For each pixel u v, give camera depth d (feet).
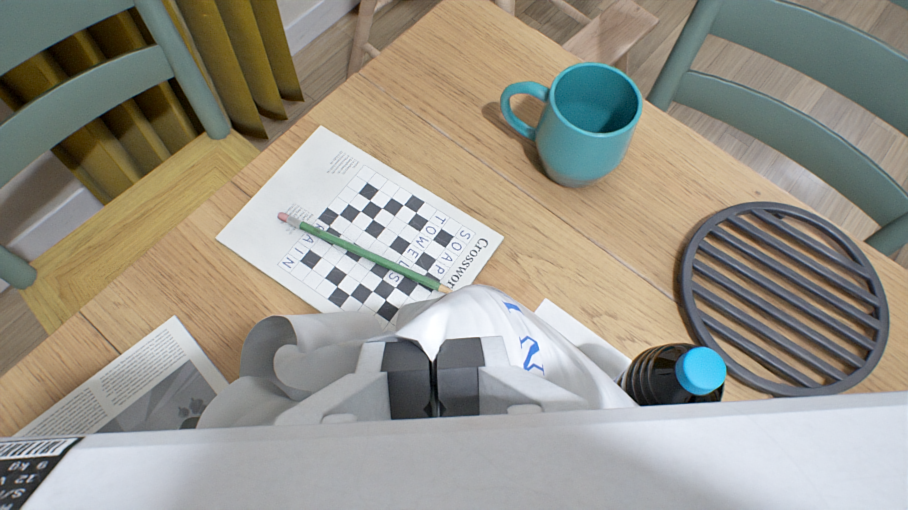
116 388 1.561
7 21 2.135
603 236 1.799
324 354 0.481
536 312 1.697
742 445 0.245
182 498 0.229
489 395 0.380
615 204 1.844
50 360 1.604
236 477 0.240
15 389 1.571
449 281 1.714
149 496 0.231
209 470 0.245
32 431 1.511
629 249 1.784
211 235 1.765
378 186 1.830
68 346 1.621
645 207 1.843
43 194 4.092
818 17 2.153
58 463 0.251
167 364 1.590
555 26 5.411
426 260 1.737
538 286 1.729
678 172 1.897
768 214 1.778
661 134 1.953
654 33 5.414
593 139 1.596
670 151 1.927
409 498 0.225
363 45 4.503
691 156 1.922
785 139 2.574
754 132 2.646
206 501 0.227
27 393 1.568
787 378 1.641
